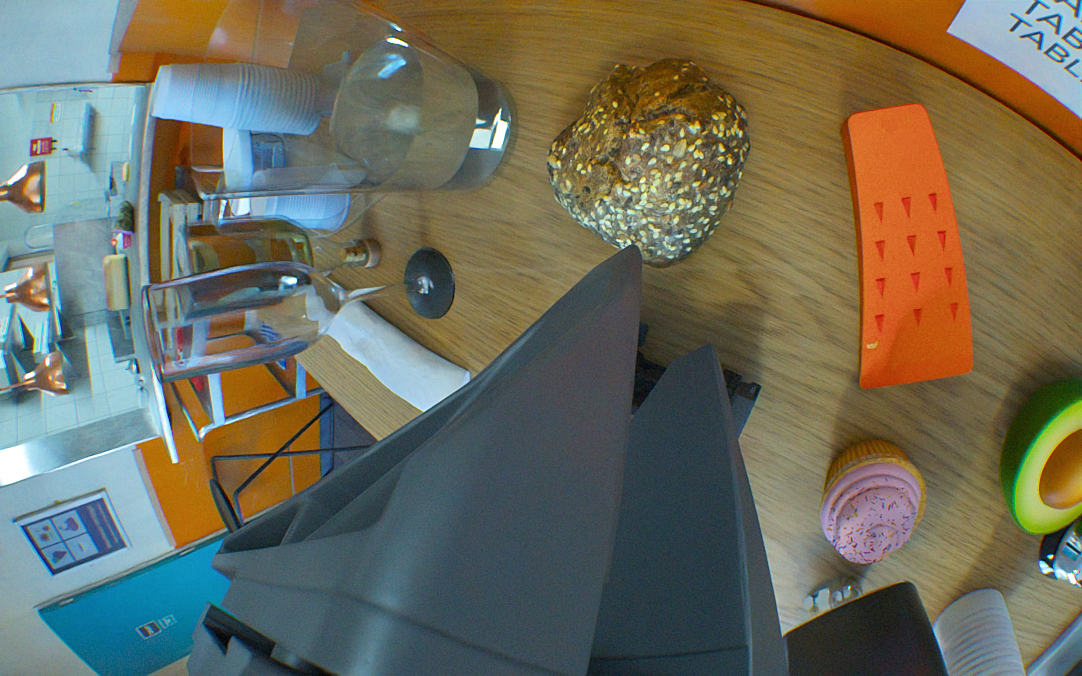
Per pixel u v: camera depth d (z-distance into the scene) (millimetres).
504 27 264
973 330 154
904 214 154
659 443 91
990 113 126
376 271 374
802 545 220
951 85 136
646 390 229
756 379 225
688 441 86
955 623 144
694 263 233
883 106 161
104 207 1711
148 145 808
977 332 153
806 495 216
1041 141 109
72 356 1417
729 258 222
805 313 205
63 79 532
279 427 1909
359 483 73
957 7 89
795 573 224
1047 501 96
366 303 390
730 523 66
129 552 1184
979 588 150
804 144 189
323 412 2048
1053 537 113
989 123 128
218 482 1491
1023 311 134
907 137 142
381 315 380
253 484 1852
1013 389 141
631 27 221
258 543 72
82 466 948
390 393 394
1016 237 132
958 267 146
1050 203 114
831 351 200
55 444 890
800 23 172
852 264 187
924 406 174
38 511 723
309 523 68
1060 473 90
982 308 150
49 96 1722
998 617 119
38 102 1624
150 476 1276
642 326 238
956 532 163
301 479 2167
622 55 229
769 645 53
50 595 701
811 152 188
